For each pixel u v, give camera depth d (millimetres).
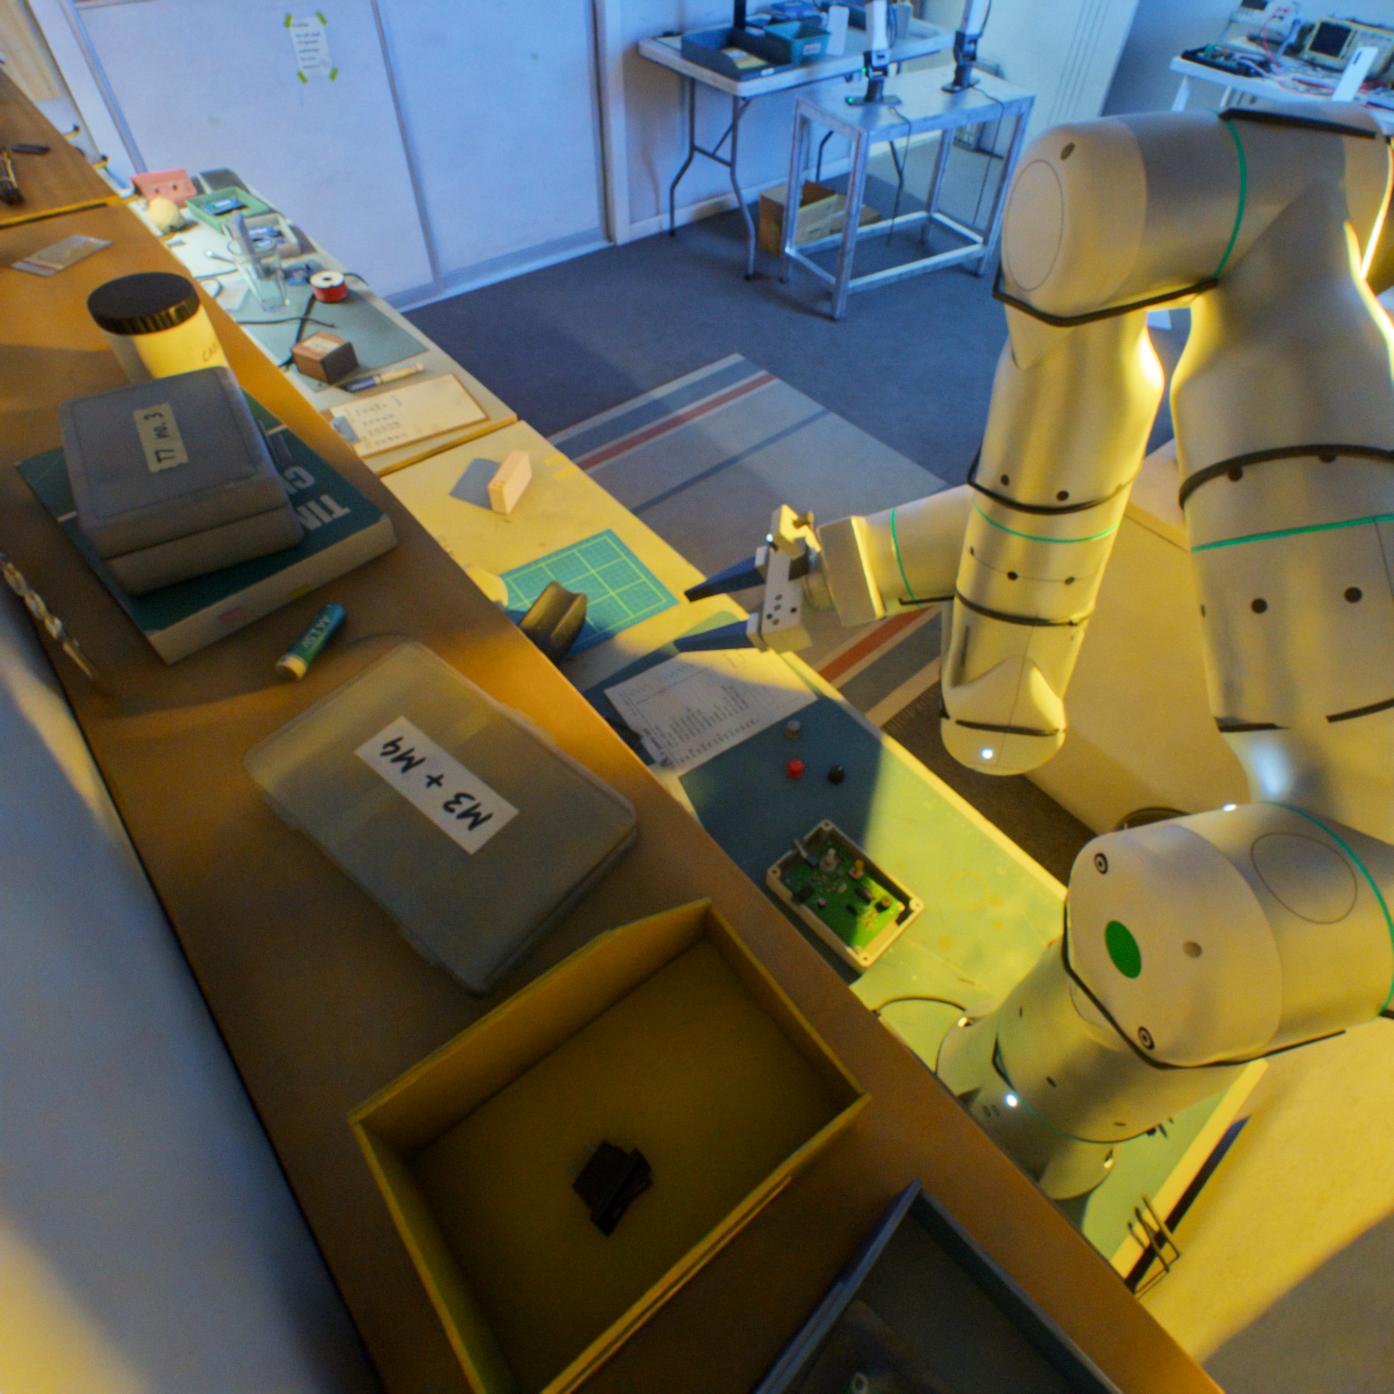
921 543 741
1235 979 390
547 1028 329
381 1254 306
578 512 1214
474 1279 299
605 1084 342
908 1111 344
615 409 2903
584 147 3421
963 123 3041
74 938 265
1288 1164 627
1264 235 442
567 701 471
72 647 431
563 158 3391
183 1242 212
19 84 2210
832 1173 328
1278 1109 732
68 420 497
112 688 460
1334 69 3339
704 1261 252
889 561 754
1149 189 424
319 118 2727
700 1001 365
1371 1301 419
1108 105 4174
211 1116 287
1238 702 456
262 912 386
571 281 3489
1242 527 440
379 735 413
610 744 454
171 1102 260
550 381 3005
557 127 3298
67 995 234
